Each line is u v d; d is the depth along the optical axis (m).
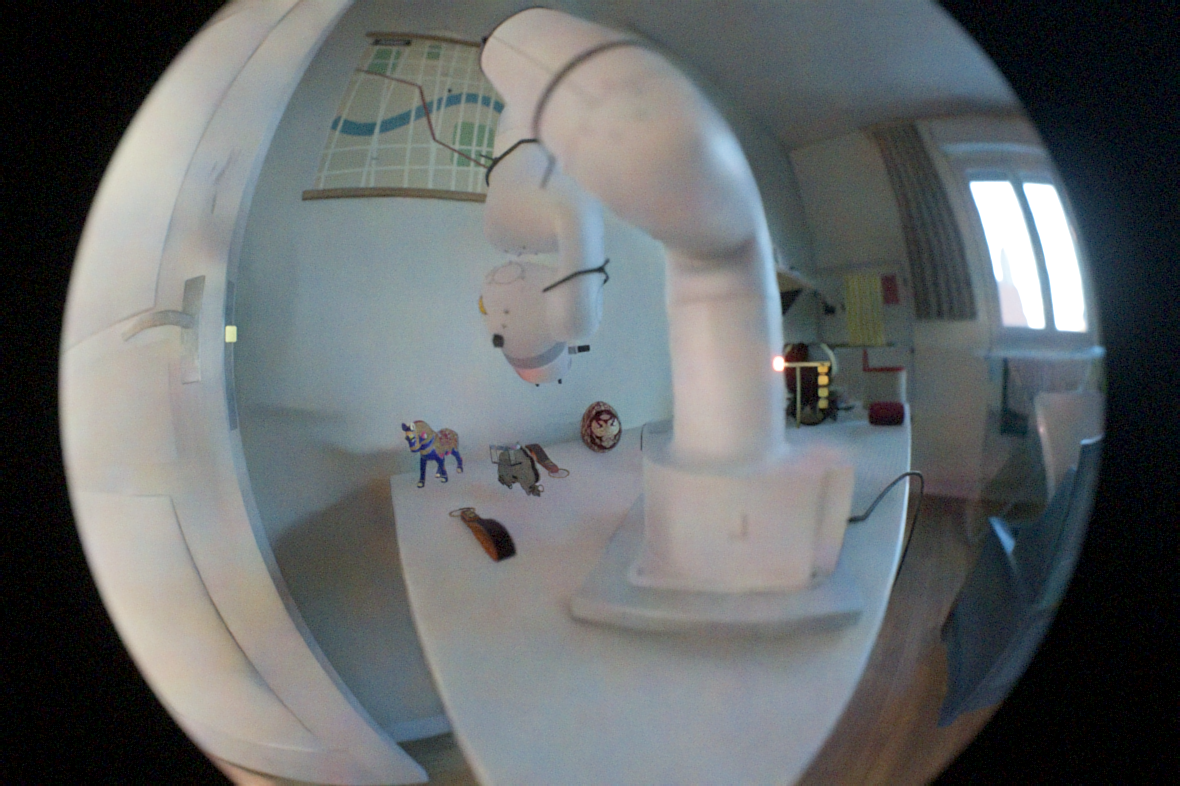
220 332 0.217
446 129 0.506
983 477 0.808
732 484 0.160
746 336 0.172
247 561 0.223
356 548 0.450
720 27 0.761
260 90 0.156
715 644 0.136
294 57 0.167
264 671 0.190
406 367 0.513
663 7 0.696
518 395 0.635
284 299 0.377
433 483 0.446
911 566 0.758
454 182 0.533
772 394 0.176
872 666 0.440
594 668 0.131
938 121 0.571
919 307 1.163
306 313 0.404
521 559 0.250
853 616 0.108
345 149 0.395
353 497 0.455
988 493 0.777
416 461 0.524
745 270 0.171
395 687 0.445
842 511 0.143
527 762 0.071
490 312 0.294
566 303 0.285
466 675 0.122
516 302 0.286
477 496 0.396
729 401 0.178
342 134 0.382
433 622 0.164
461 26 0.463
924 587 0.605
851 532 0.203
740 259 0.177
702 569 0.171
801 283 1.141
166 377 0.160
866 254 1.489
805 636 0.119
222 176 0.172
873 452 0.364
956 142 0.531
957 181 0.708
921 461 1.283
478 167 0.557
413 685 0.471
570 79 0.104
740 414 0.176
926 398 1.258
